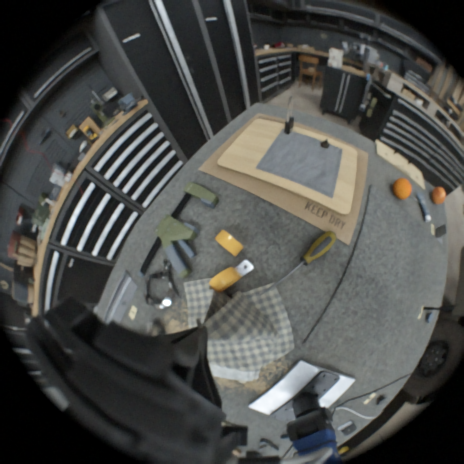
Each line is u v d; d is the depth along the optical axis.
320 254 0.284
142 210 1.324
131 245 0.401
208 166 0.459
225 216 0.384
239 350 0.233
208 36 0.578
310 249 0.295
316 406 0.107
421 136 0.536
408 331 0.155
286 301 0.285
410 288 0.208
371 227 0.301
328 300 0.268
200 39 0.568
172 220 0.377
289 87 2.246
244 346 0.236
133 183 1.000
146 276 0.353
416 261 0.228
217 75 1.008
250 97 1.598
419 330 0.137
